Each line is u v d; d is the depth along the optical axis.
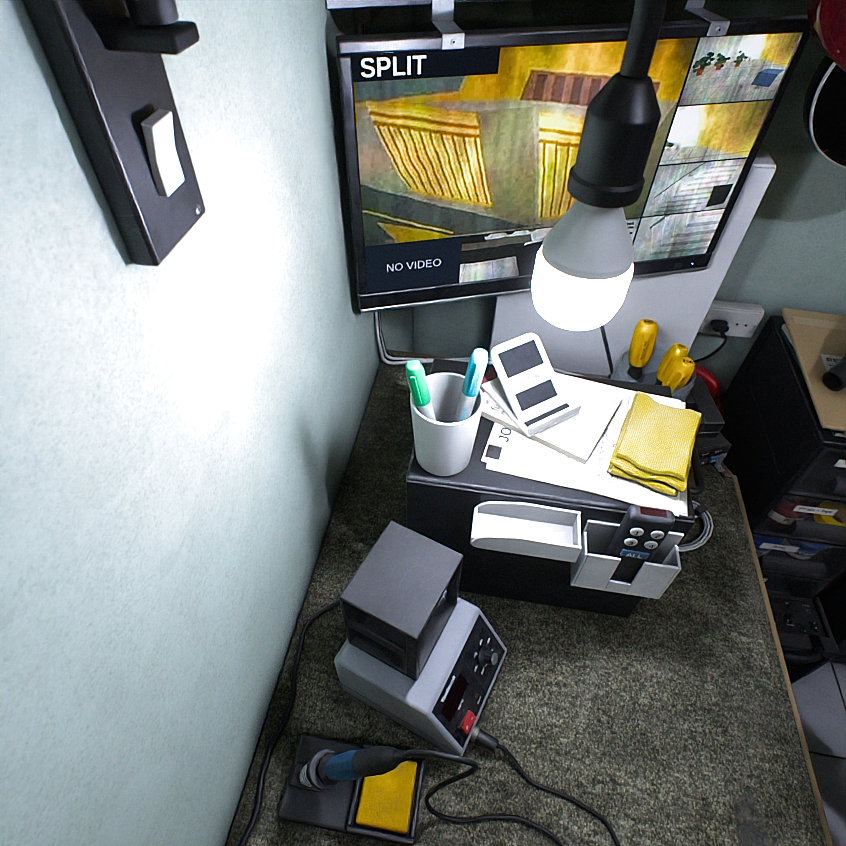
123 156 0.262
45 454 0.260
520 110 0.611
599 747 0.622
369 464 0.882
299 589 0.711
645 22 0.258
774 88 0.658
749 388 1.280
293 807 0.568
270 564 0.590
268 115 0.445
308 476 0.685
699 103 0.651
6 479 0.240
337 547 0.783
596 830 0.572
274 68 0.445
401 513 0.822
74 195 0.257
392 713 0.609
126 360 0.310
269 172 0.461
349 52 0.534
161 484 0.361
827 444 0.986
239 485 0.484
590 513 0.565
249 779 0.597
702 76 0.628
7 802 0.265
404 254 0.709
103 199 0.276
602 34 0.572
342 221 0.687
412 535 0.552
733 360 1.357
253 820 0.568
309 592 0.738
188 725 0.446
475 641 0.612
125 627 0.342
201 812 0.495
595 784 0.599
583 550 0.575
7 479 0.240
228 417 0.445
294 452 0.620
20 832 0.276
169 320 0.346
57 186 0.247
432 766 0.608
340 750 0.602
